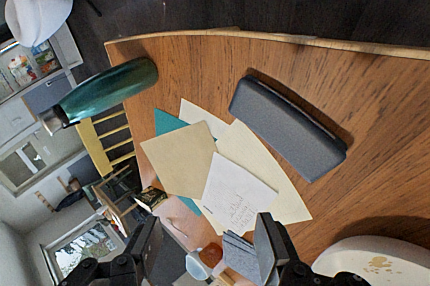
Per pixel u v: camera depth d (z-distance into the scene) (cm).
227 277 44.8
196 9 45.0
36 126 256.0
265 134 13.9
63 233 354.2
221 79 17.5
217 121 23.2
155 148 47.8
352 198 6.7
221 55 14.8
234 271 40.3
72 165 336.8
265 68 10.7
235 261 35.8
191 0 42.8
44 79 162.5
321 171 8.5
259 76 12.1
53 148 303.9
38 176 324.3
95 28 113.9
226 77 16.5
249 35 9.7
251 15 28.7
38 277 308.7
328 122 7.1
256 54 10.6
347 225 7.7
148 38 22.8
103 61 145.0
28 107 232.0
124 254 8.3
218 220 37.9
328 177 9.1
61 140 302.7
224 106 20.1
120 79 25.8
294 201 15.3
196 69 20.1
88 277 7.7
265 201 21.2
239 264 34.4
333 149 6.6
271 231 5.1
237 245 33.0
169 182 52.2
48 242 353.6
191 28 55.8
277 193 18.1
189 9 47.6
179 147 37.3
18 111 229.4
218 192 32.9
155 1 56.8
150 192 64.0
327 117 7.0
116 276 7.1
